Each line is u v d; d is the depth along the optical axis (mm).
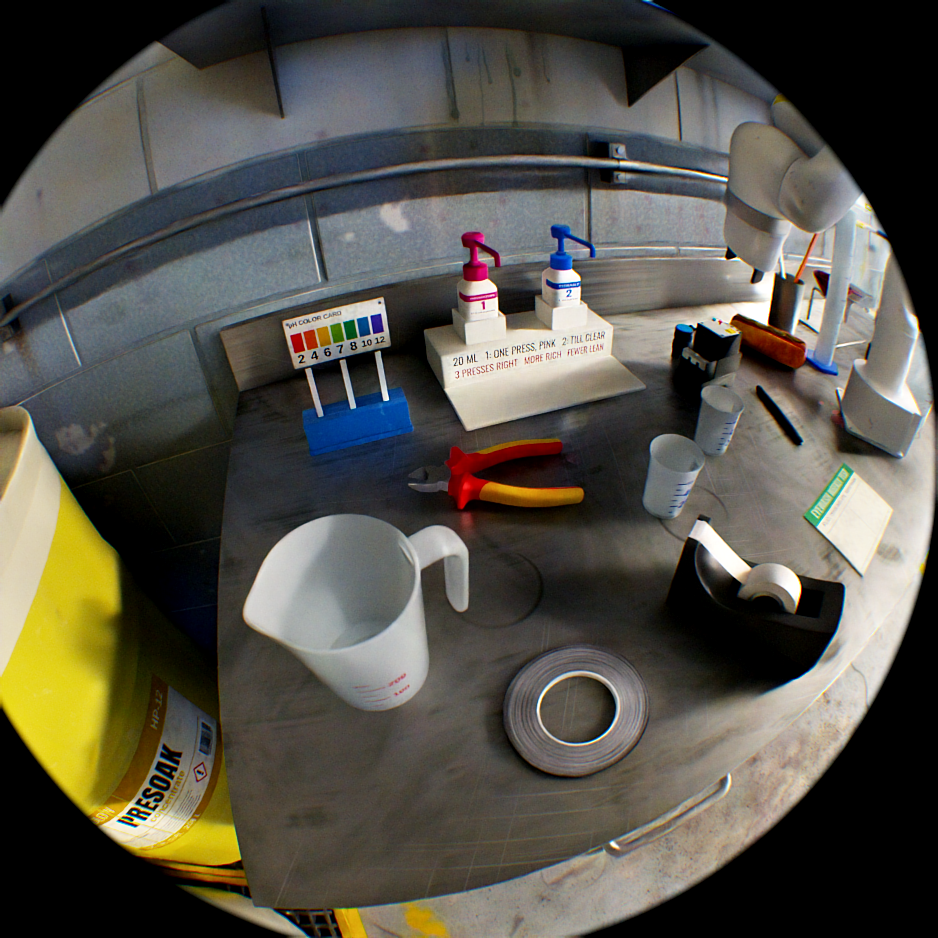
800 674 224
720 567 291
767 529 350
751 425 466
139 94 330
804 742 738
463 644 317
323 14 272
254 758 249
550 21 340
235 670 306
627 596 329
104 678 383
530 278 641
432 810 221
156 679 495
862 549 296
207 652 1044
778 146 221
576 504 409
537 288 654
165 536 778
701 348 510
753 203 287
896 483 345
